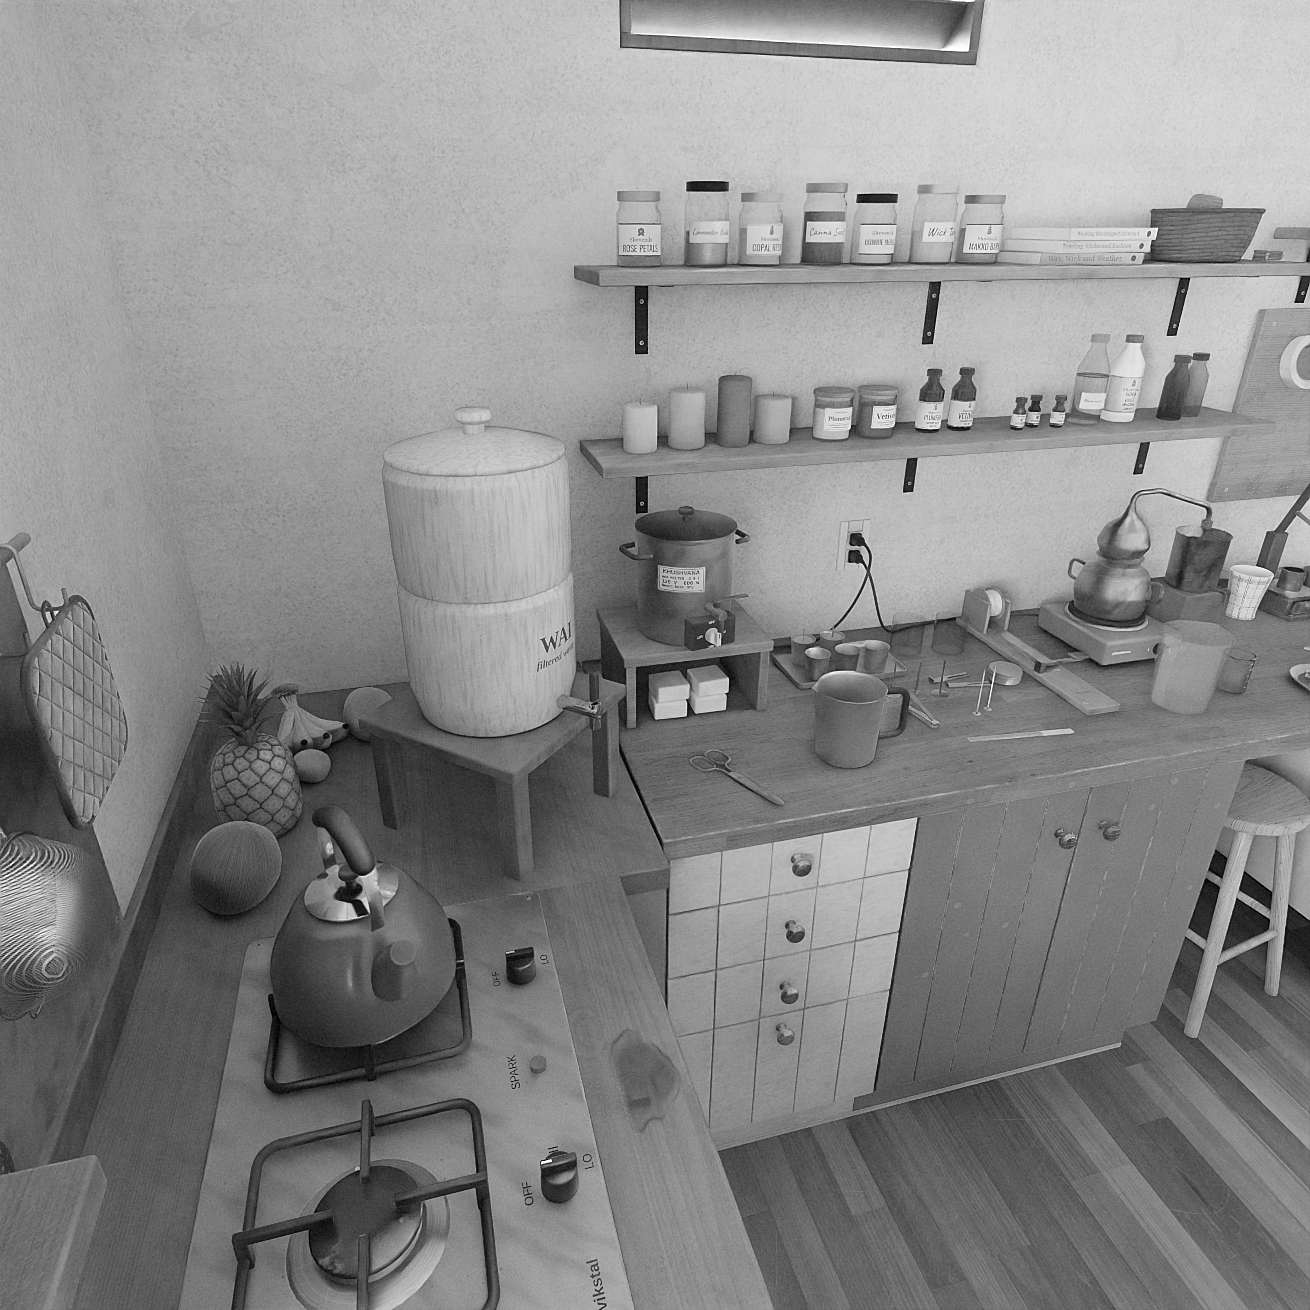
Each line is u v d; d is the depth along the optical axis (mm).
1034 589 2092
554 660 1202
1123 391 1782
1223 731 1600
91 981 958
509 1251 784
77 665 861
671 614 1555
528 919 1158
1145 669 1822
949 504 1931
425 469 1050
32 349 1012
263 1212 815
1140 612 1852
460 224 1458
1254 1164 1804
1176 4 1612
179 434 1479
